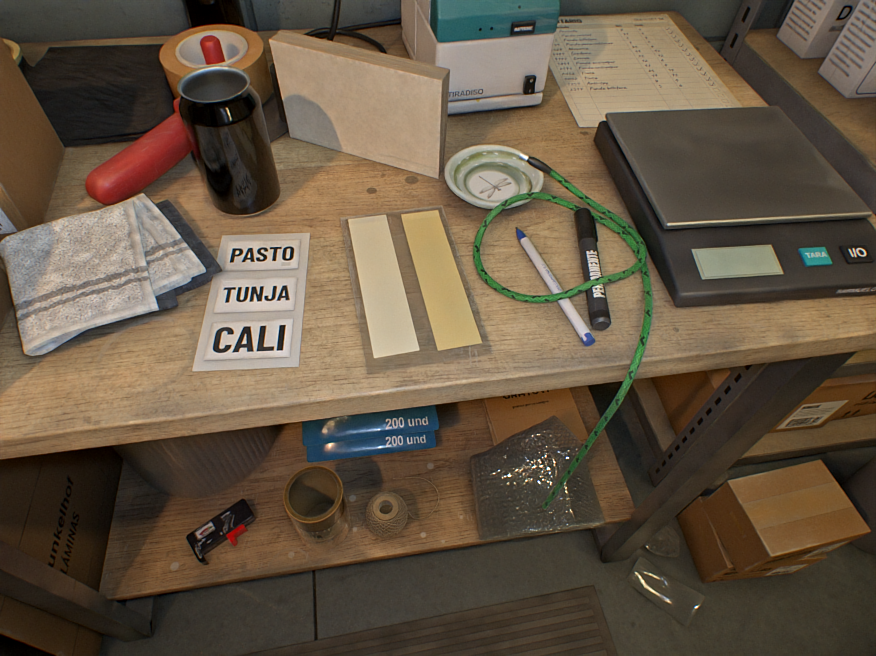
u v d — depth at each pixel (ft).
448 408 3.691
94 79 2.175
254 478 3.369
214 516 3.224
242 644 3.464
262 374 1.377
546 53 1.962
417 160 1.835
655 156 1.744
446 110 1.710
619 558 3.721
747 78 2.748
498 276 1.596
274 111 2.056
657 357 1.436
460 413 3.670
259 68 1.969
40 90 2.118
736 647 3.510
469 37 1.855
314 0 2.431
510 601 3.646
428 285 1.551
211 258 1.577
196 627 3.516
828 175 1.703
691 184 1.662
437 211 1.734
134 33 2.424
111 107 2.058
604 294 1.499
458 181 1.798
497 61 1.944
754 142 1.802
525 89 2.031
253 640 3.478
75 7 2.312
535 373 1.399
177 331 1.453
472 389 1.408
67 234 1.497
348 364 1.401
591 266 1.556
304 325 1.473
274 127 2.000
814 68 2.588
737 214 1.583
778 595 3.702
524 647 3.477
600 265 1.571
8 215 1.567
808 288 1.517
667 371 1.493
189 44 2.011
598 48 2.440
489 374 1.391
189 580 3.011
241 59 1.940
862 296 1.578
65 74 2.193
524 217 1.754
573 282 1.588
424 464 3.446
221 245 1.646
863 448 4.374
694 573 3.776
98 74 2.198
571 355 1.432
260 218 1.726
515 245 1.676
